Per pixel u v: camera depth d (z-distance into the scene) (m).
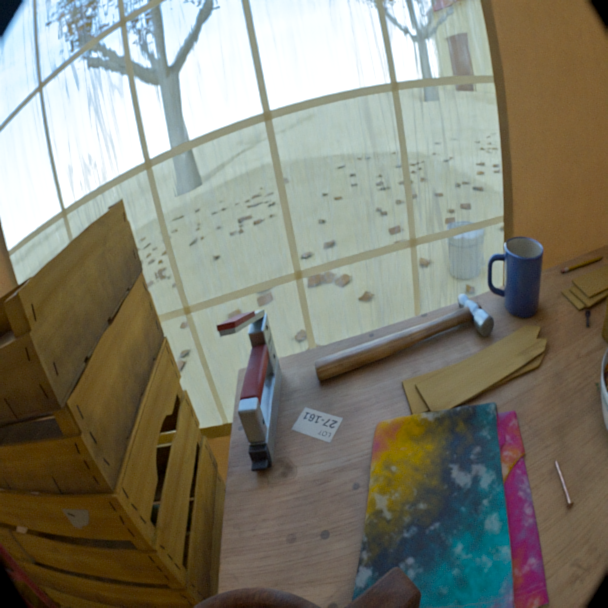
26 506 0.322
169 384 0.552
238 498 0.410
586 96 0.585
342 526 0.350
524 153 0.646
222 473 0.898
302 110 0.597
